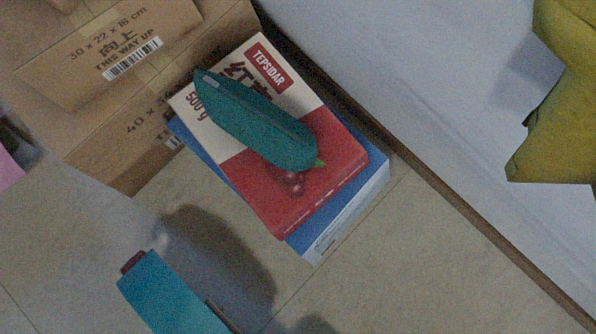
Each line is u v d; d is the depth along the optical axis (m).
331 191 0.988
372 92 1.028
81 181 1.165
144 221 1.138
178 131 1.057
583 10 0.254
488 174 0.877
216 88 0.900
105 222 1.136
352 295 1.096
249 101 0.902
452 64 0.682
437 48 0.681
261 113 0.885
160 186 1.165
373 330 1.074
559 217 0.784
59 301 1.080
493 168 0.840
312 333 1.070
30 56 0.819
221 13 1.028
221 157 0.971
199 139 0.981
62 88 0.895
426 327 1.078
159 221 1.139
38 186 1.159
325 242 1.060
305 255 0.997
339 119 1.073
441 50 0.676
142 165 1.111
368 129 1.220
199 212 1.147
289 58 1.277
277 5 1.083
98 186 1.162
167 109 1.062
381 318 1.082
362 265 1.117
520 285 1.110
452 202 1.137
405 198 1.167
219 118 0.935
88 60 0.892
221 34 1.053
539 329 1.082
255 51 1.045
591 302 0.960
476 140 0.808
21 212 1.139
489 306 1.095
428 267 1.118
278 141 0.888
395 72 0.856
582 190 0.666
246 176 0.960
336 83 1.173
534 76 0.558
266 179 0.959
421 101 0.864
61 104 0.919
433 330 1.077
